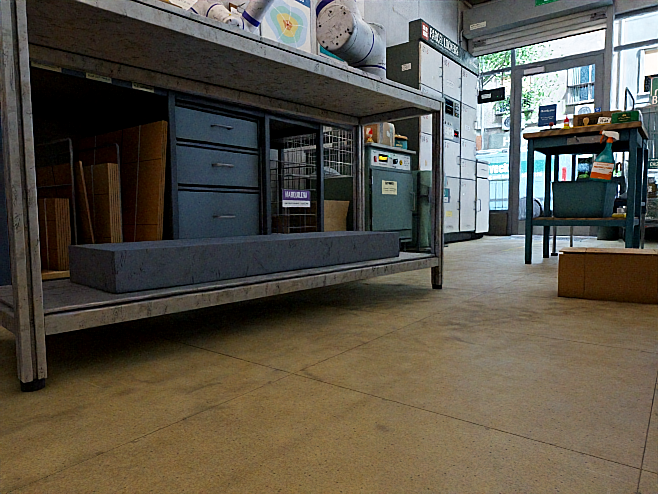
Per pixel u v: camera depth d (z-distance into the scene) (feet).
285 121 7.875
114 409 2.598
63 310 3.033
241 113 7.176
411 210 11.254
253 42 3.972
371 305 5.420
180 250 3.859
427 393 2.781
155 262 3.704
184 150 6.431
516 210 19.969
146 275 3.655
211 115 6.770
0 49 2.732
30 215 2.815
